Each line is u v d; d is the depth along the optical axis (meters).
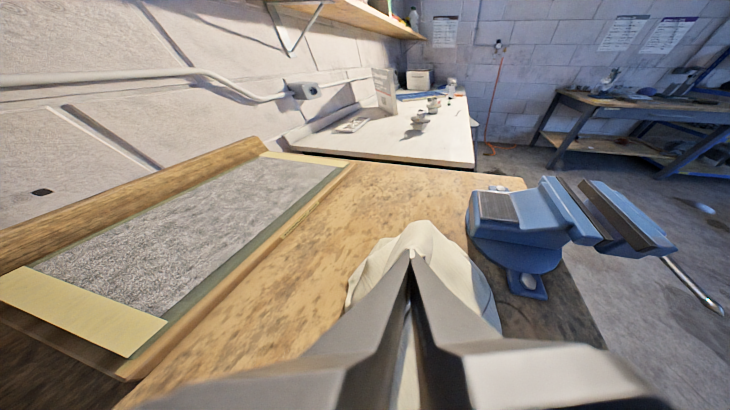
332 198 0.317
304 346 0.156
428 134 0.618
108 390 0.134
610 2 1.168
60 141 0.224
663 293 0.753
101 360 0.139
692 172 1.423
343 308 0.179
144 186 0.280
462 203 0.310
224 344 0.156
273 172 0.352
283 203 0.279
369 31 0.933
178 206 0.271
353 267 0.214
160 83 0.294
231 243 0.219
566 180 1.442
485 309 0.167
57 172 0.225
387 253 0.212
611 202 0.203
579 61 1.411
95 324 0.152
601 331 0.646
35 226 0.208
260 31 0.429
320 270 0.211
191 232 0.232
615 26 1.237
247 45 0.407
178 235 0.228
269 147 0.486
